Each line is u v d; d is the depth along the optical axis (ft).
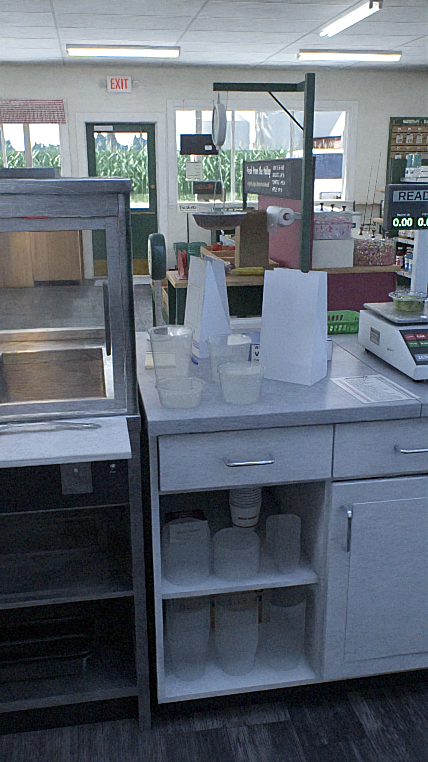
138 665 5.849
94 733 6.032
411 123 31.759
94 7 18.544
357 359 6.633
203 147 30.348
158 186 30.812
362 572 5.794
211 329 6.705
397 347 6.078
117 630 6.712
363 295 13.021
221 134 11.800
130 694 5.999
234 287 13.694
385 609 5.945
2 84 28.599
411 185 6.575
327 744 5.897
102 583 5.845
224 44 24.179
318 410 5.265
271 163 14.148
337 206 32.427
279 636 6.668
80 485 5.273
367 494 5.592
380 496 5.618
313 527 5.962
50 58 26.889
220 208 31.496
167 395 5.618
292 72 30.372
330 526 5.626
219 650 6.480
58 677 6.095
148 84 29.533
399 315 6.255
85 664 6.103
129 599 7.047
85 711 6.090
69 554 6.291
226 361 6.600
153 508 5.377
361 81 30.974
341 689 6.458
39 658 5.943
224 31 21.867
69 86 29.043
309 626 6.252
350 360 6.600
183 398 5.541
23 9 18.709
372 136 31.761
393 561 5.814
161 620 5.682
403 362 5.975
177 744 5.909
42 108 28.854
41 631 6.460
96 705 6.091
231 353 6.826
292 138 31.346
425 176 20.091
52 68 28.739
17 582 5.869
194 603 6.654
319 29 21.243
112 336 5.026
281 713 6.237
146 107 29.784
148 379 6.051
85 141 29.768
